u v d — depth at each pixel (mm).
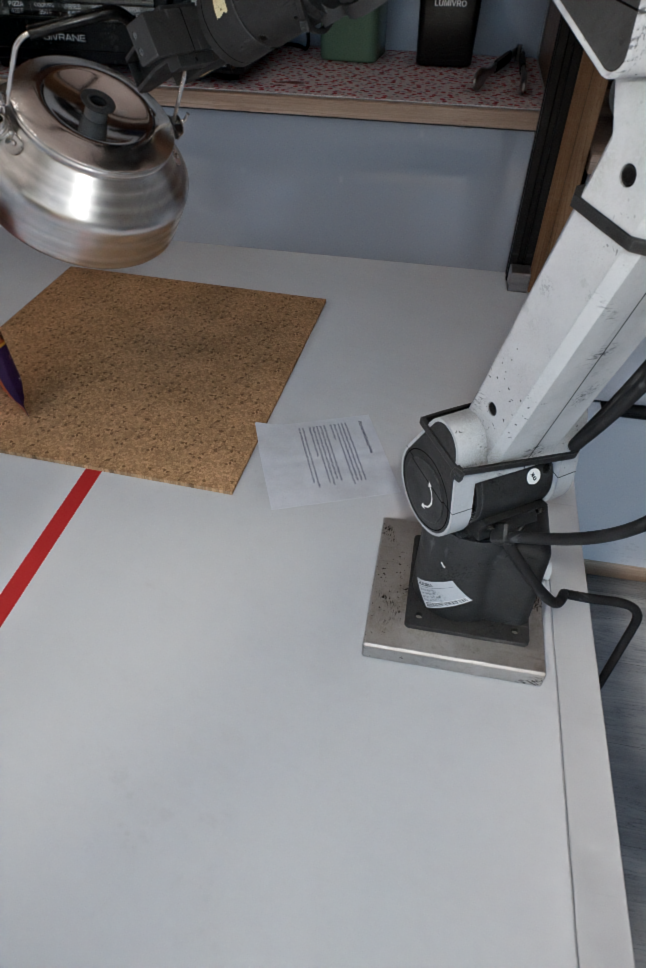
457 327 827
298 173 1178
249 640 493
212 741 437
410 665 480
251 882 377
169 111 1147
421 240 1220
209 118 1142
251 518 584
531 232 868
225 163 1190
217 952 353
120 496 602
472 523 424
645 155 225
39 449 641
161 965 348
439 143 1102
